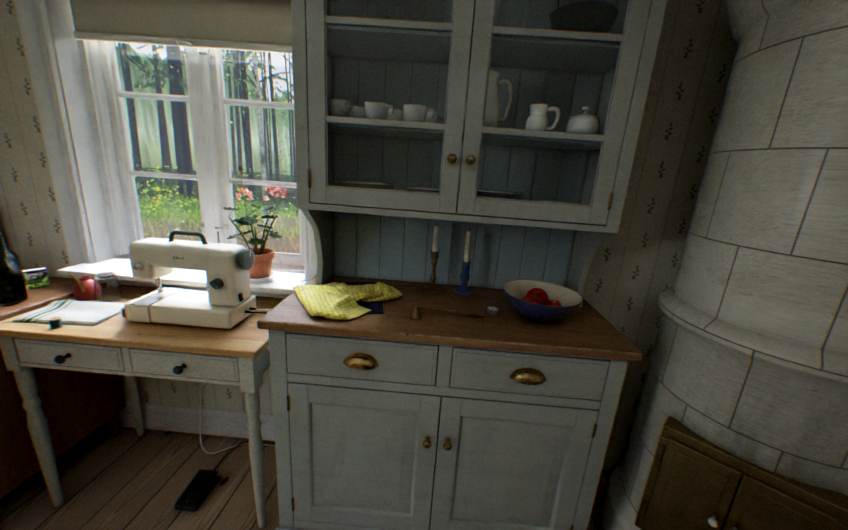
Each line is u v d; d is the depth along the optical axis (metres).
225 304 1.178
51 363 1.126
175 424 1.683
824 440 0.815
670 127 1.257
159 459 1.536
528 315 1.083
